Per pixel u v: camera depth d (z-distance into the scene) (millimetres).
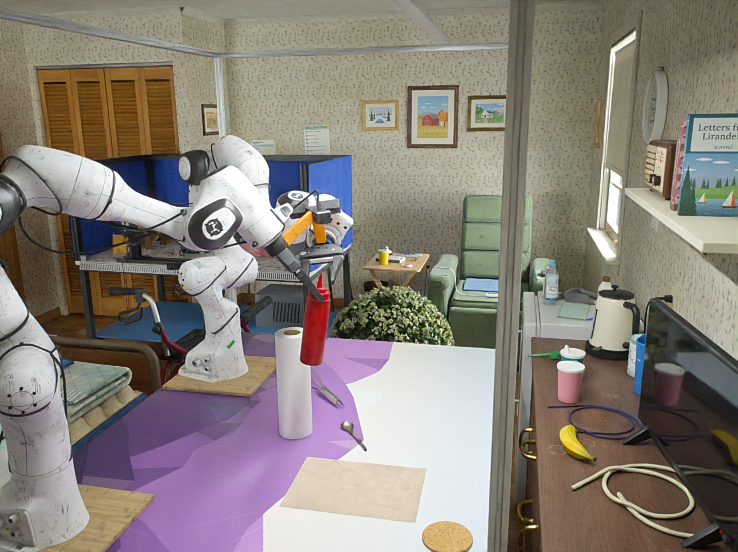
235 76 5283
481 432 1679
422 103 4981
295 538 1265
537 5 4600
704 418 1293
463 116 4940
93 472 1509
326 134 5224
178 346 2807
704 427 1293
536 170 4912
